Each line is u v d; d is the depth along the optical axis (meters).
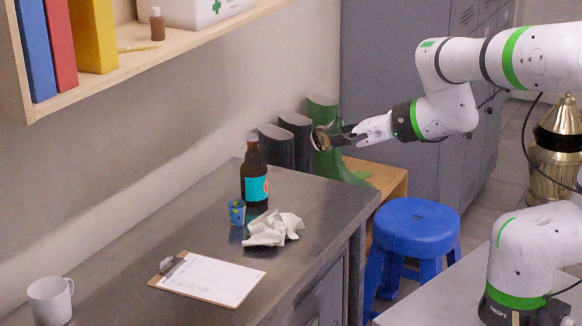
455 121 1.744
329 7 2.740
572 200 1.592
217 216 2.015
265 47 2.395
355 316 2.281
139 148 1.938
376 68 2.843
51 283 1.636
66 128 1.693
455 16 2.621
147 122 1.945
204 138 2.194
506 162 3.993
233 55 2.240
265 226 1.899
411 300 1.701
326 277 2.056
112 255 1.850
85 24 1.409
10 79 1.248
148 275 1.770
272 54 2.443
